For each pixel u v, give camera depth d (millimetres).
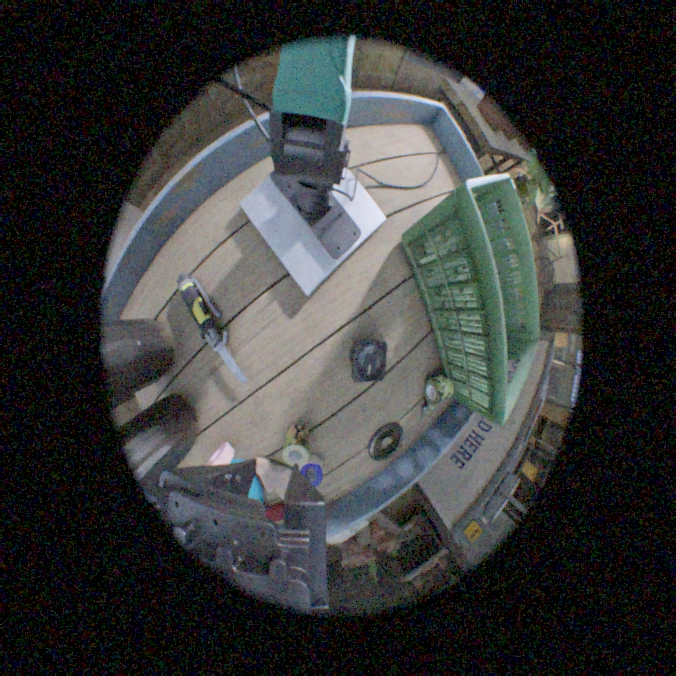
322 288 249
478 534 323
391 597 627
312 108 62
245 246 216
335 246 221
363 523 608
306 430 258
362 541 720
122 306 137
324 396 265
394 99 175
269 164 207
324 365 261
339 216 218
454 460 773
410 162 265
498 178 123
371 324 273
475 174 253
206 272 203
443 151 285
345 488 296
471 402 243
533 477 645
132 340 103
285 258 217
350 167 241
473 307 176
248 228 214
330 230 218
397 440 309
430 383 289
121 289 118
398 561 835
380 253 266
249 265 221
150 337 140
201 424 215
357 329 268
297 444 212
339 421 275
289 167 102
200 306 189
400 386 297
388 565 1044
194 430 192
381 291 272
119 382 73
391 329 282
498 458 546
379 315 275
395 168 259
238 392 231
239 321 224
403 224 271
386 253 268
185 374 203
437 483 725
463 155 249
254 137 151
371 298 269
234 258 214
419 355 302
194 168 121
